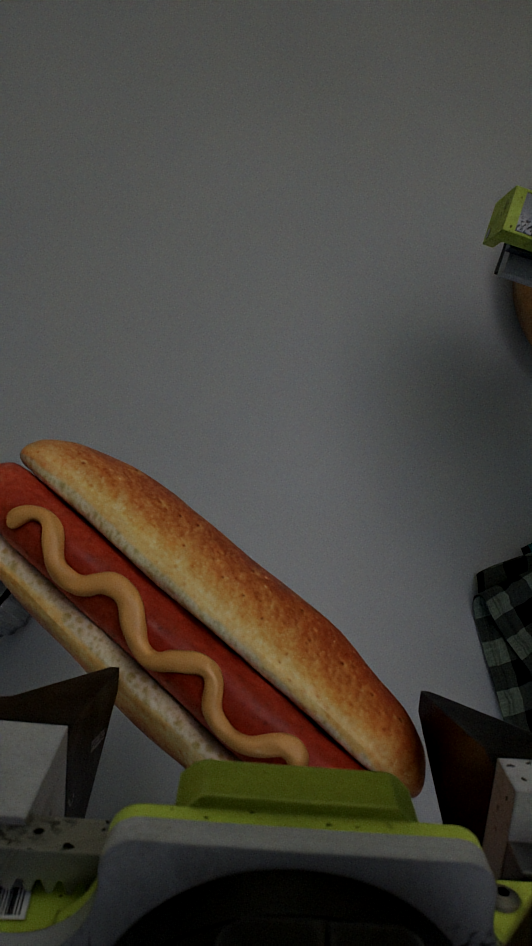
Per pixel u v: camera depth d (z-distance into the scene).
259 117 0.552
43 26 0.550
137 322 0.493
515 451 0.503
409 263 0.533
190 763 0.201
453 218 0.550
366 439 0.491
